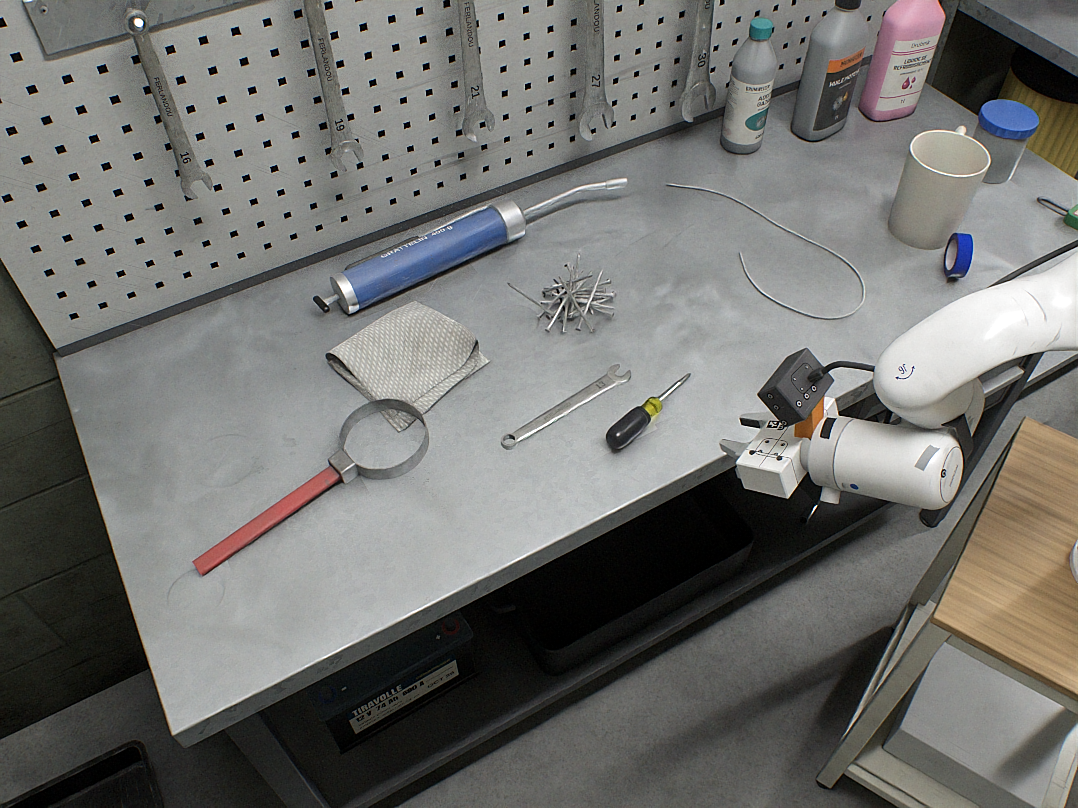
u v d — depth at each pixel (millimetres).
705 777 1667
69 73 961
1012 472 1268
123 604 1637
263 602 967
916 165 1239
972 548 1191
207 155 1110
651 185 1421
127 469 1081
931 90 1592
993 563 1176
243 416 1132
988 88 1946
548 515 1034
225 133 1102
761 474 932
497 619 1702
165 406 1143
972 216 1367
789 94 1585
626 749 1702
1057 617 1125
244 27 1026
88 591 1565
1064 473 1266
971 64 1852
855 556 1960
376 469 1048
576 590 1734
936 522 1987
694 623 1865
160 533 1023
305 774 1247
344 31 1092
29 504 1365
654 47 1360
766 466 925
